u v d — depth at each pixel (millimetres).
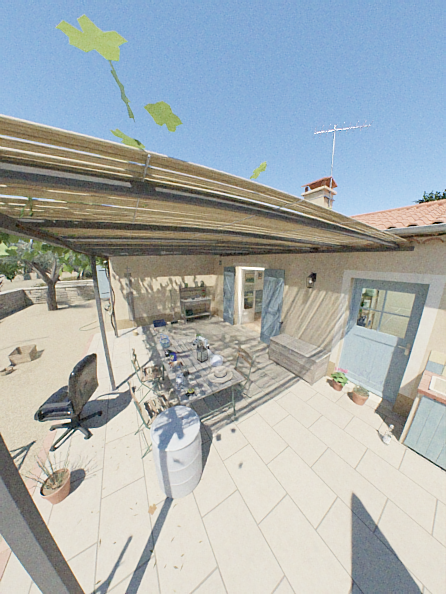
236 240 2174
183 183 526
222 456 1828
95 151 338
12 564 992
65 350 4013
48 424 2077
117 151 351
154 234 1510
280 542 1171
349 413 2372
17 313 6859
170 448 1285
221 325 6121
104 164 391
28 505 460
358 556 1080
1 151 308
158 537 1188
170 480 1352
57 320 6148
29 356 3426
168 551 1119
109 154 353
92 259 2296
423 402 1689
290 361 3385
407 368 2197
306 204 732
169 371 2297
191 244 2572
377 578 980
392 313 2457
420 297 2161
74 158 358
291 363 3367
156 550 1120
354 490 1476
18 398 2454
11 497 410
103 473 1597
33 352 3623
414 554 1066
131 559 1070
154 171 443
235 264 5683
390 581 964
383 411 2368
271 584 981
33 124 258
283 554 1110
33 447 1776
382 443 1906
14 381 2819
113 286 5154
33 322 5845
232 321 6100
